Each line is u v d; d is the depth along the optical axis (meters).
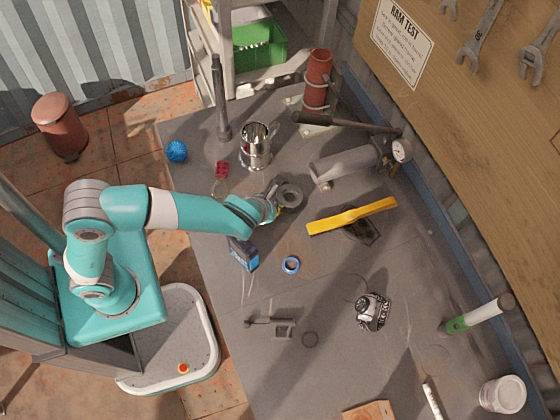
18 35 1.700
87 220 0.542
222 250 1.047
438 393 0.883
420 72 0.923
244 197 1.125
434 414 0.851
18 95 2.033
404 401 0.874
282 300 0.990
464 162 0.881
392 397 0.879
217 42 1.498
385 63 1.059
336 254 1.054
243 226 0.681
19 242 1.957
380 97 1.307
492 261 1.016
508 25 0.608
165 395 1.649
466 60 0.754
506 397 0.793
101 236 0.579
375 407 0.861
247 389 0.882
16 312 0.701
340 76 1.071
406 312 0.983
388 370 0.912
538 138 0.639
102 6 1.828
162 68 2.409
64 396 1.598
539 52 0.531
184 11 1.947
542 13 0.526
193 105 2.449
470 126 0.819
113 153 2.257
